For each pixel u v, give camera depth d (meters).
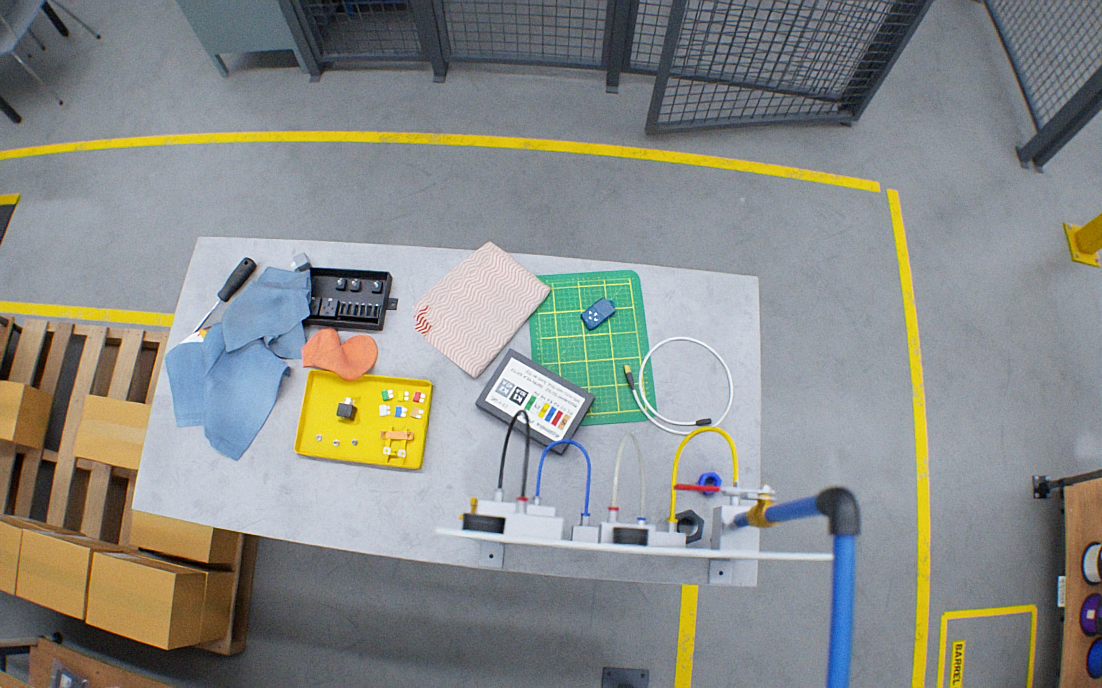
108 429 1.649
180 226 2.187
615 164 2.260
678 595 1.796
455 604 1.786
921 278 2.132
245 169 2.264
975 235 2.199
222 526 1.031
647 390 1.112
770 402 1.983
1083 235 2.145
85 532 1.703
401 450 1.069
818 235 2.179
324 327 1.150
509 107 2.344
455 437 1.088
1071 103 1.919
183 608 1.402
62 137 2.362
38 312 2.077
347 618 1.766
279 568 1.808
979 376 2.012
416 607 1.781
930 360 2.030
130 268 2.133
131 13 2.622
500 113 2.334
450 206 2.201
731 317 1.160
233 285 1.151
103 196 2.243
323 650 1.733
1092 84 1.763
